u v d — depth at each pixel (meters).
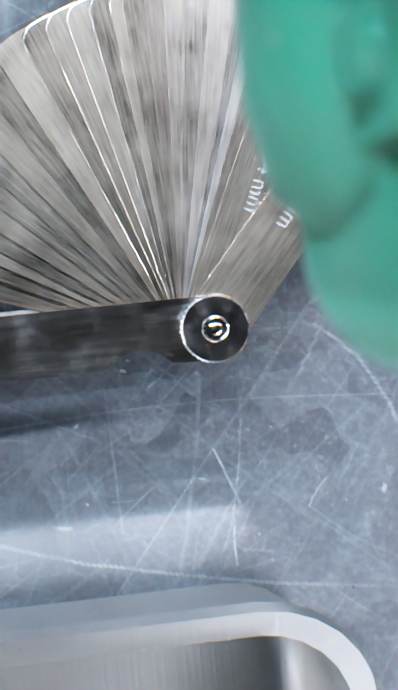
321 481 0.254
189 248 0.235
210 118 0.237
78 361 0.230
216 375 0.249
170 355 0.232
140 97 0.235
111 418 0.248
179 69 0.236
